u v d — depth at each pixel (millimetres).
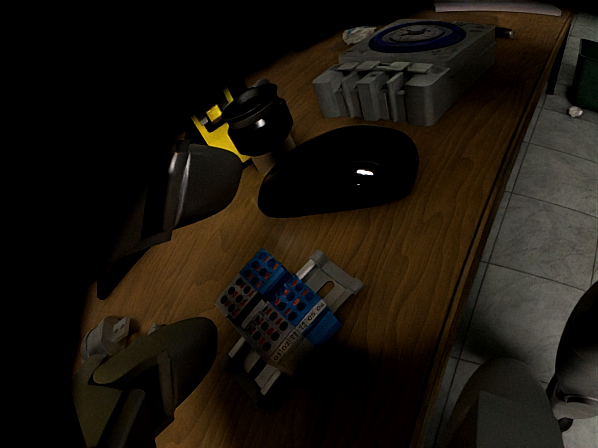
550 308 994
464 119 199
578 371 457
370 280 175
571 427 947
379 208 183
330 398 165
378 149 153
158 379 76
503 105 204
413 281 176
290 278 140
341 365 168
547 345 977
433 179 188
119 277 164
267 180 162
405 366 170
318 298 132
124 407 56
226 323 168
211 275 171
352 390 167
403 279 176
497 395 64
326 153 147
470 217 184
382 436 164
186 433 157
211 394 161
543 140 1107
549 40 233
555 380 614
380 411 166
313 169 150
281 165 155
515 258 1012
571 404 589
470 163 191
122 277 167
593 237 1043
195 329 90
